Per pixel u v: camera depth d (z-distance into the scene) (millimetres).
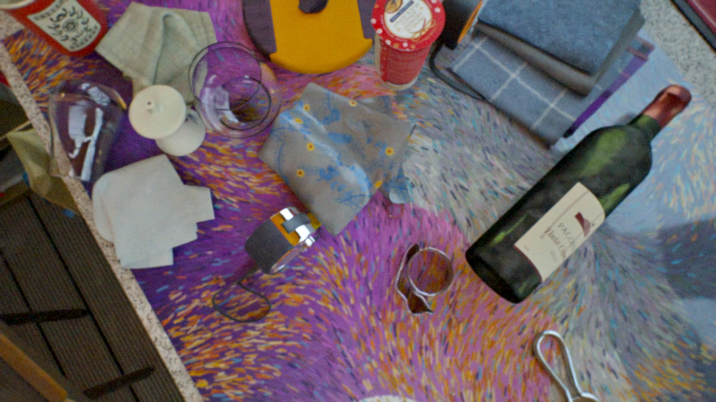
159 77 519
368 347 473
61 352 1367
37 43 541
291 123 477
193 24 538
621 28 505
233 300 483
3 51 541
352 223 498
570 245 426
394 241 494
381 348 473
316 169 476
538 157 512
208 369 469
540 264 417
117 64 517
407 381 466
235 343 474
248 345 474
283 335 475
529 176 507
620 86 516
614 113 521
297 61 514
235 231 497
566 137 516
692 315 477
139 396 1342
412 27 422
